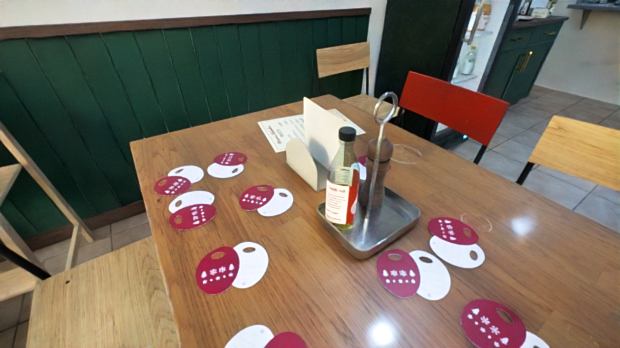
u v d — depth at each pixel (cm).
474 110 102.4
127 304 68.9
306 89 182.1
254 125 88.2
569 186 183.1
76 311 67.3
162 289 72.3
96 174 135.7
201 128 86.1
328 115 58.2
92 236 141.5
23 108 109.0
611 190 179.9
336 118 56.0
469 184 63.3
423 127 191.8
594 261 46.0
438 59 166.4
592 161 81.1
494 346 34.9
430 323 37.5
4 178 96.8
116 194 146.0
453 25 152.7
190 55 133.2
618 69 297.9
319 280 42.7
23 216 127.0
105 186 140.8
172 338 62.4
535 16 245.4
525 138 239.1
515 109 293.6
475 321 37.5
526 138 239.1
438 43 163.2
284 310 38.8
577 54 321.0
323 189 61.3
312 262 45.4
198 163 69.7
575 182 186.9
